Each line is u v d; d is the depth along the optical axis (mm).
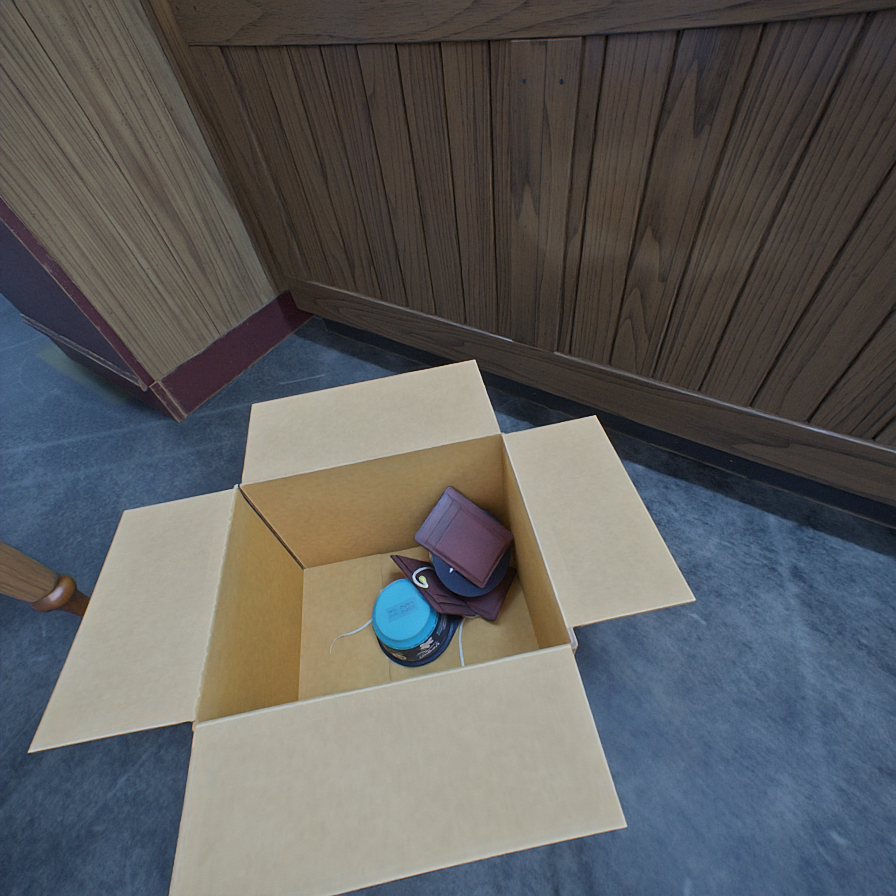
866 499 591
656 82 388
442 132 523
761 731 475
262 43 570
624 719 494
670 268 485
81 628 397
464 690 334
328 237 759
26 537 755
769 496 649
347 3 480
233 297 902
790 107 356
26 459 881
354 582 627
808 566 579
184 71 706
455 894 423
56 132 614
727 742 472
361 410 536
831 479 542
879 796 438
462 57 458
